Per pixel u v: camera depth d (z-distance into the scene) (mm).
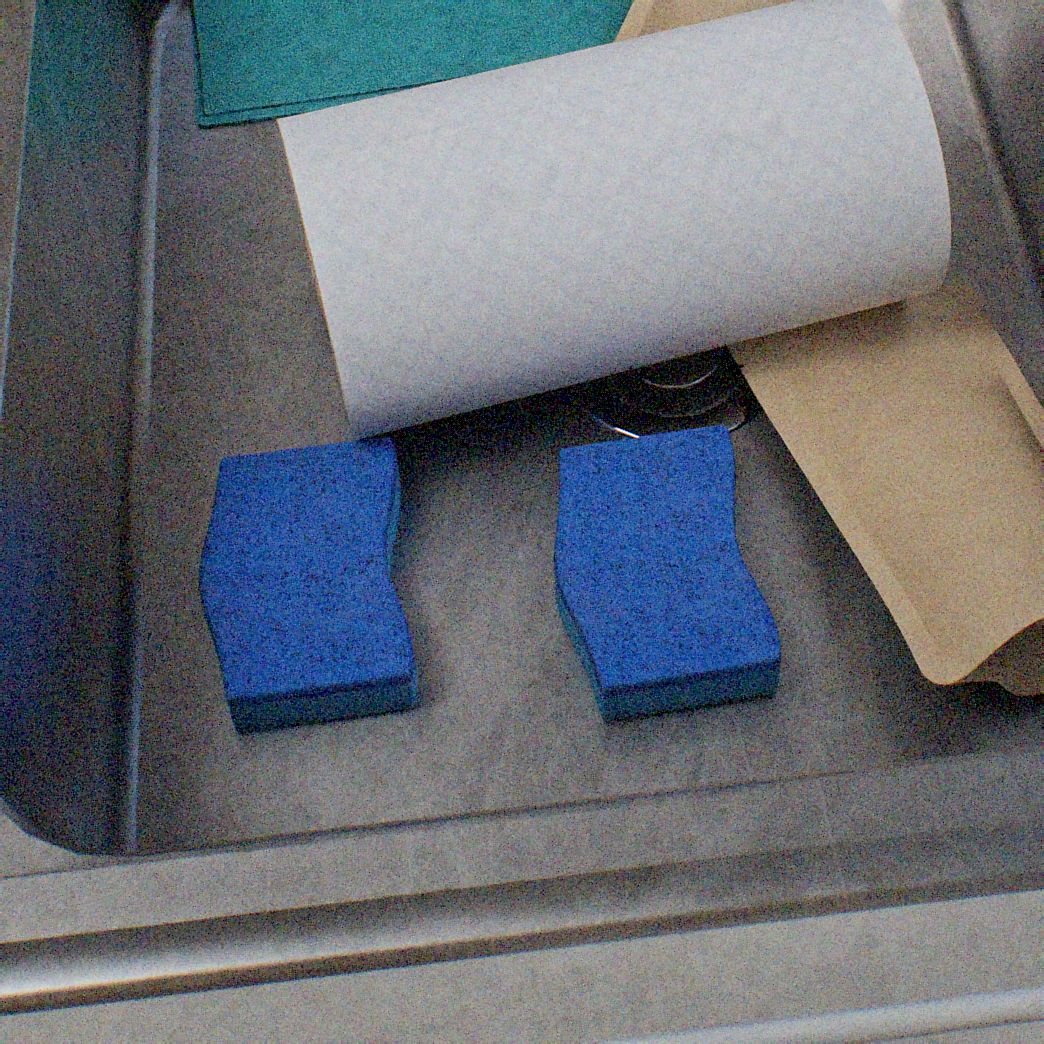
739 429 849
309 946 562
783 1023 432
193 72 973
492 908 569
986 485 780
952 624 747
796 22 821
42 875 576
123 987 556
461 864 578
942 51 983
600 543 785
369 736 764
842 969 562
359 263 761
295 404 856
